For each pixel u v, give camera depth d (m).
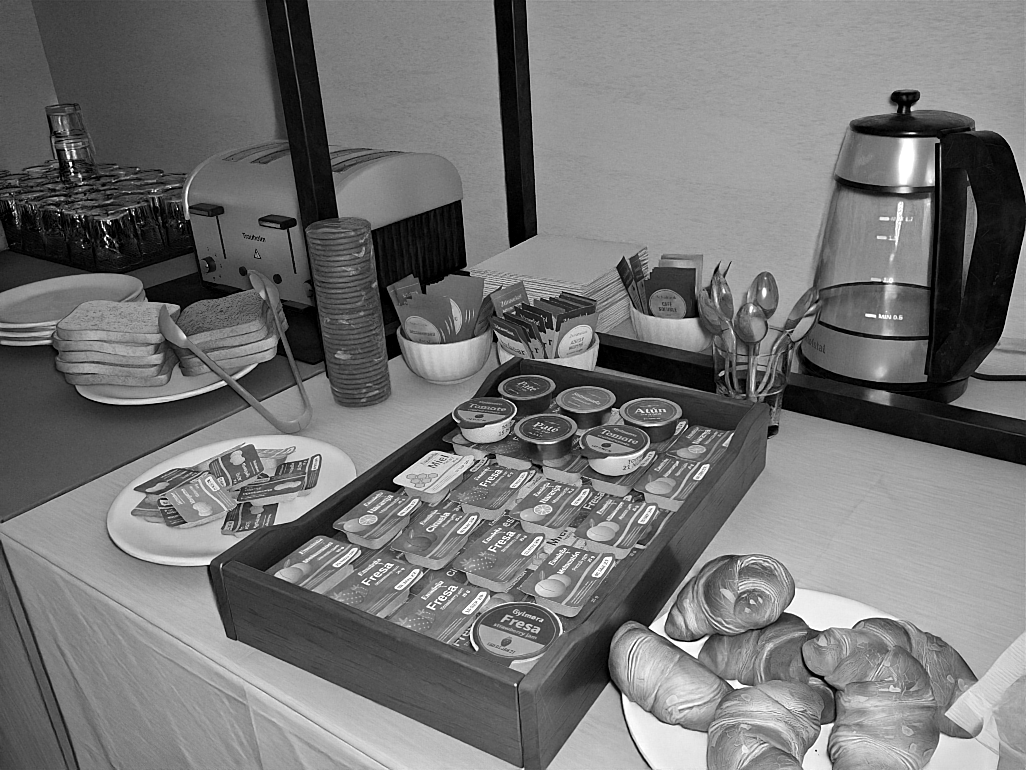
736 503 0.738
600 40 1.130
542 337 0.917
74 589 0.721
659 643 0.508
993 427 0.774
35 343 1.124
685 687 0.491
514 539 0.645
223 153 1.287
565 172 1.232
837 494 0.750
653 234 1.185
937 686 0.483
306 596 0.568
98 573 0.711
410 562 0.651
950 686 0.484
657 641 0.509
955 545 0.679
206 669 0.626
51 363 1.114
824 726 0.516
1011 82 0.887
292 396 0.986
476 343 0.961
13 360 1.130
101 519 0.782
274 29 0.869
